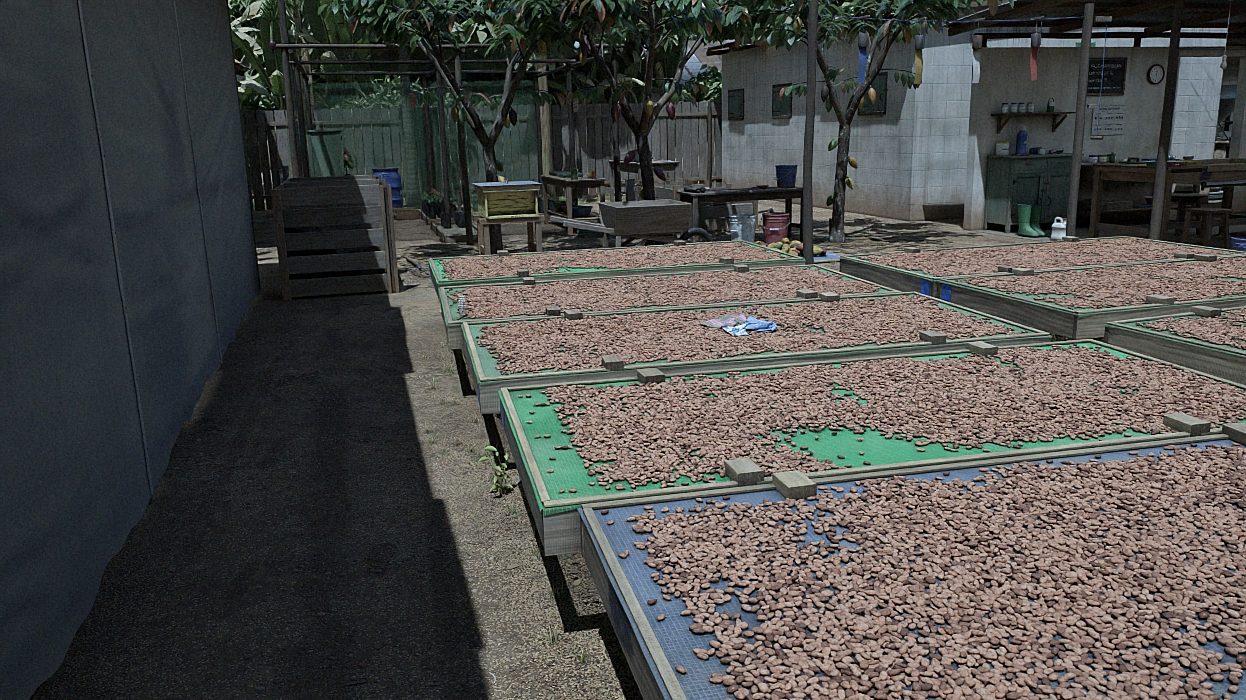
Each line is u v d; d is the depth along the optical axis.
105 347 3.183
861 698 1.585
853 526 2.263
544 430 3.073
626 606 1.927
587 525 2.324
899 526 2.256
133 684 2.460
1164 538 2.151
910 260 6.624
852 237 11.458
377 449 4.224
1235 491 2.389
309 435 4.462
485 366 3.963
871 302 5.091
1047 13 11.208
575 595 2.865
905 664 1.700
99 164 3.343
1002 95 11.529
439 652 2.572
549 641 2.612
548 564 3.074
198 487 3.836
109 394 3.176
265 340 6.568
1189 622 1.796
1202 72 13.902
